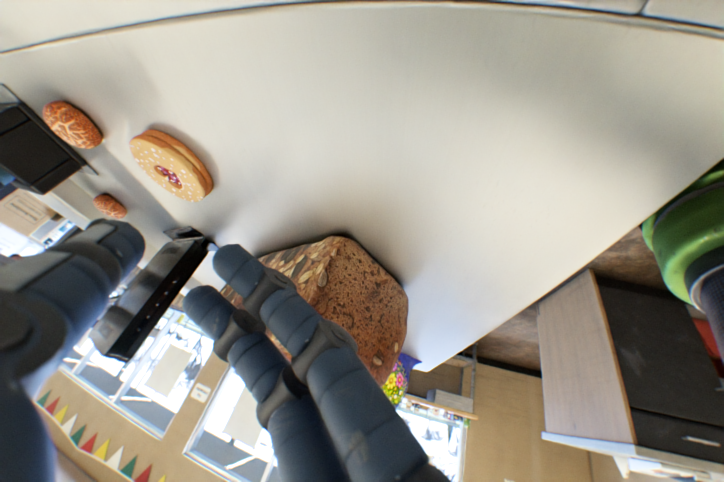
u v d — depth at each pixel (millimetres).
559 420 1217
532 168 110
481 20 73
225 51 106
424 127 111
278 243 260
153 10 97
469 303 242
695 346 982
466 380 3160
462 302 244
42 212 1588
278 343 148
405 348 487
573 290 1384
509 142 104
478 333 303
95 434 2807
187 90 131
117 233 64
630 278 1250
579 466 2462
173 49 111
